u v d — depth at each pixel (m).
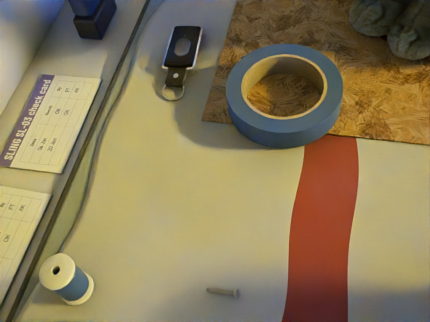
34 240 0.463
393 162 0.449
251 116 0.462
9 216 0.478
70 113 0.542
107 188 0.469
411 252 0.401
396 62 0.511
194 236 0.432
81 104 0.547
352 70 0.512
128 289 0.411
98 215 0.454
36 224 0.469
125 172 0.477
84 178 0.480
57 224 0.456
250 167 0.464
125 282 0.415
